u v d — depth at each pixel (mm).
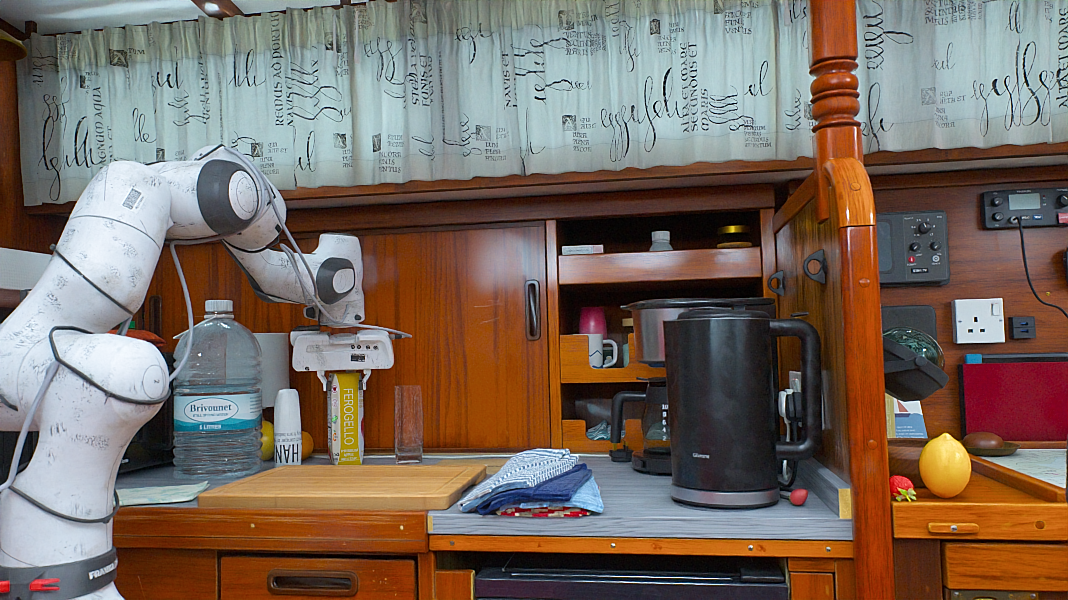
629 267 1704
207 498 1208
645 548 1081
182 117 1620
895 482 1044
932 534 1002
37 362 849
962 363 1562
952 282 1579
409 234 1798
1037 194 1540
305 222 1816
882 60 1386
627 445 1584
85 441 845
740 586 1062
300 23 1563
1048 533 980
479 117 1510
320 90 1552
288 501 1189
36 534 836
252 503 1197
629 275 1703
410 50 1518
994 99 1371
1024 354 1530
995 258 1568
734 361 1119
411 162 1523
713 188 1666
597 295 2015
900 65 1396
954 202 1586
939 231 1555
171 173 1071
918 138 1383
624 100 1455
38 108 1647
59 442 836
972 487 1126
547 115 1506
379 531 1130
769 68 1433
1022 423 1516
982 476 1211
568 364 1715
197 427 1485
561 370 1717
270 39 1583
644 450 1489
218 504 1205
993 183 1567
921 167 1548
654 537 1082
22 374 847
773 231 1645
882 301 1599
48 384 832
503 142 1515
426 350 1777
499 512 1114
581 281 1720
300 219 1818
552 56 1500
